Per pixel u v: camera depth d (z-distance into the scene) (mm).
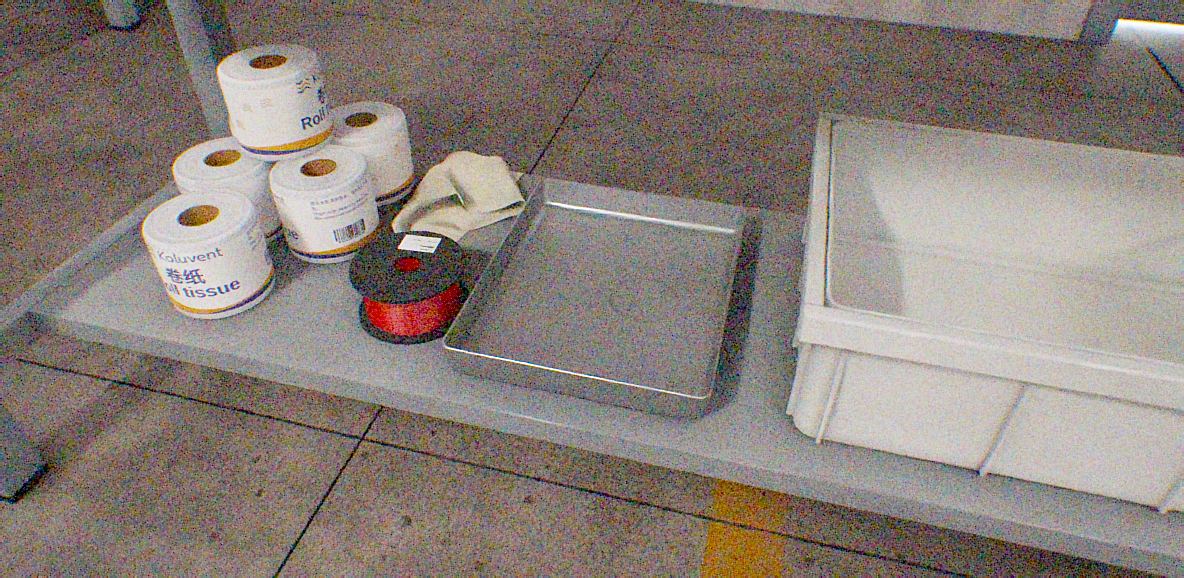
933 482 659
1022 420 618
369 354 775
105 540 806
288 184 840
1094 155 791
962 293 850
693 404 688
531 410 719
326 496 857
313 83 856
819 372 645
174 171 861
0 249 1205
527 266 884
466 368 742
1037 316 821
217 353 779
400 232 838
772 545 809
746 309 834
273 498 849
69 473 873
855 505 669
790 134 1522
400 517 832
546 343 784
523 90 1668
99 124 1534
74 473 873
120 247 913
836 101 1642
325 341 789
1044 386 592
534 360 765
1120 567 794
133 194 1332
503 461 892
